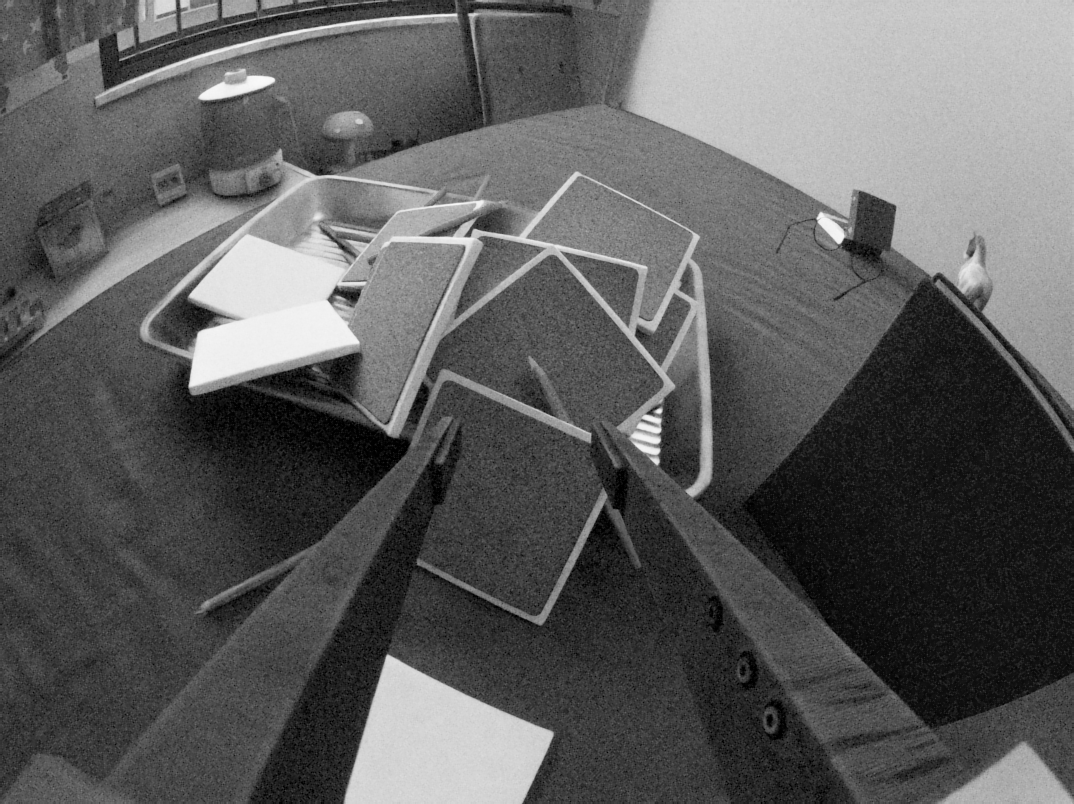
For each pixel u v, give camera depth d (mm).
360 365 256
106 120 599
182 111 750
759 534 284
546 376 236
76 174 605
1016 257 530
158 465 248
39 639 151
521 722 192
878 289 566
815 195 765
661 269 291
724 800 174
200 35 686
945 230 618
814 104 660
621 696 211
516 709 202
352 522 57
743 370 387
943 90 476
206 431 272
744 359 397
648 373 242
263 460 267
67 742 121
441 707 191
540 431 228
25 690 126
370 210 445
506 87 1180
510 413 231
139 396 277
